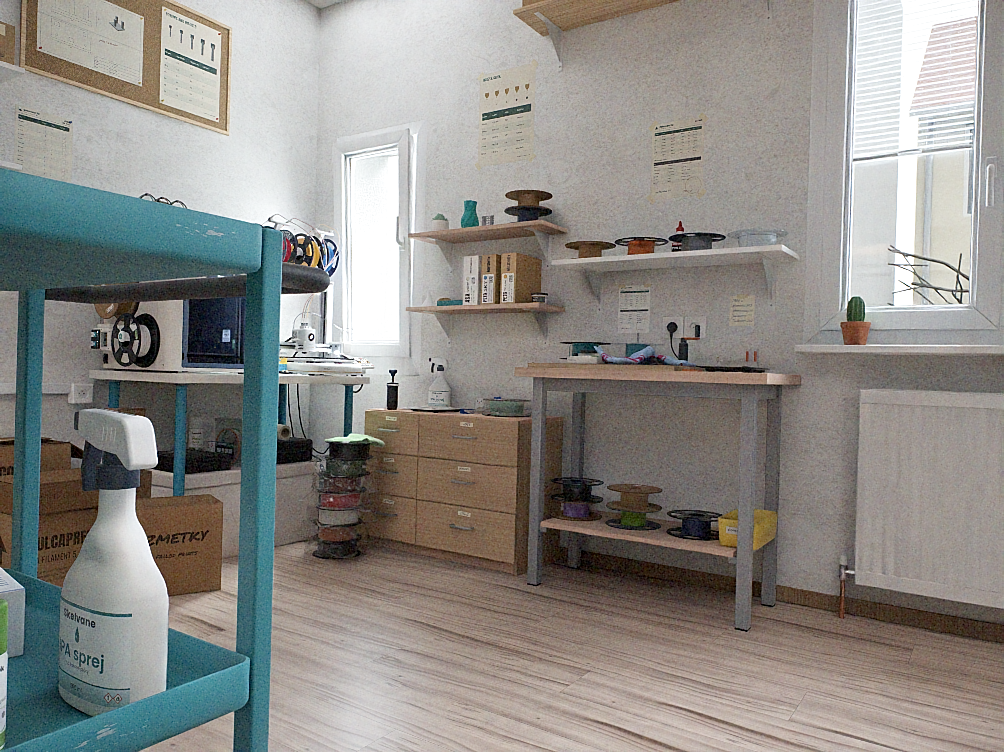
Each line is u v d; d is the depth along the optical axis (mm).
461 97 3474
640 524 2677
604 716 1709
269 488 635
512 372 3294
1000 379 2295
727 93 2779
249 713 628
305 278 668
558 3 2934
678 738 1615
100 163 3063
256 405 628
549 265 3191
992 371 2307
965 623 2328
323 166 3984
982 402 2220
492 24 3381
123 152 3141
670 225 2896
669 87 2906
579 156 3123
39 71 2849
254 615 627
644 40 2967
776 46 2682
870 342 2498
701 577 2797
